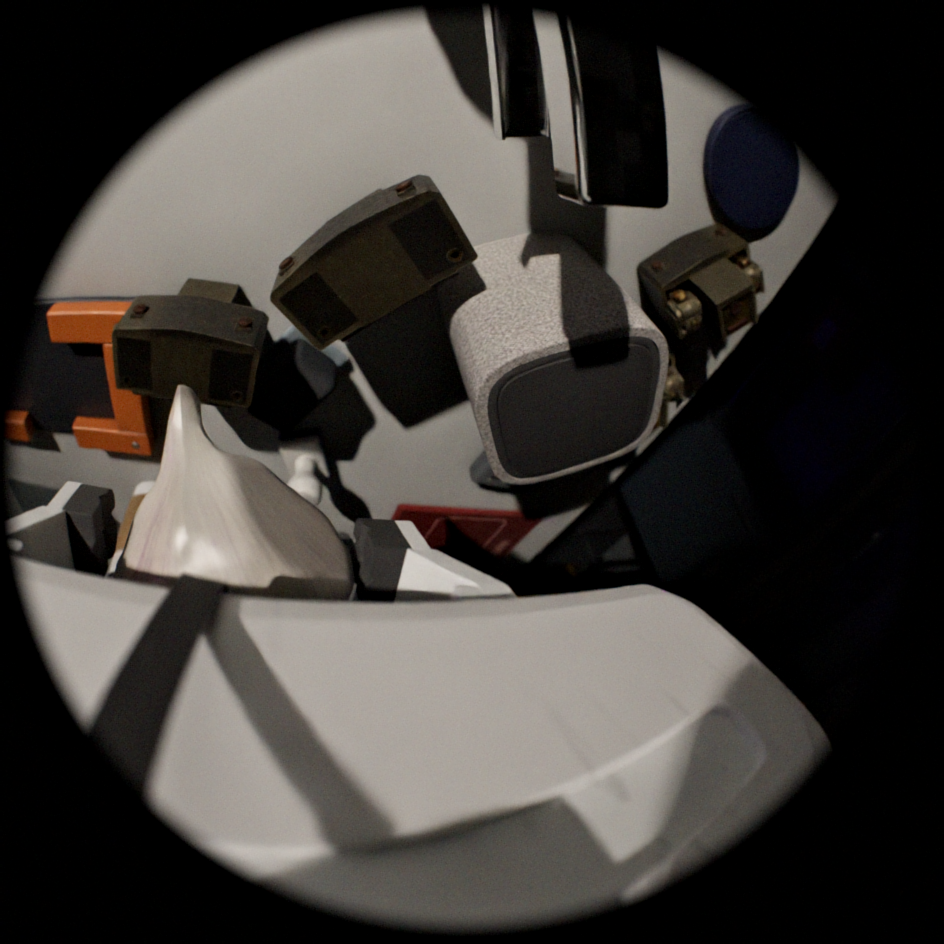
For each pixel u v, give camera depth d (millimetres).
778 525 1194
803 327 1130
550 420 185
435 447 342
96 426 209
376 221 134
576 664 57
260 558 74
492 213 195
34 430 190
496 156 167
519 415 178
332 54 103
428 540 454
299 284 147
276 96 113
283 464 317
